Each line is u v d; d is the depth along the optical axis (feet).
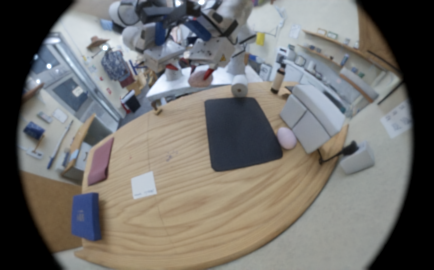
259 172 0.803
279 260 0.189
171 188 0.754
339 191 0.278
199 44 0.606
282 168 0.799
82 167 1.179
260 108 1.190
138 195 0.689
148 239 0.474
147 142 1.000
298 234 0.277
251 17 4.241
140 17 0.211
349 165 0.285
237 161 0.856
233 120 1.087
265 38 4.955
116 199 0.629
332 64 1.963
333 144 0.869
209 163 0.867
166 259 0.353
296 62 3.575
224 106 1.208
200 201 0.703
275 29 3.613
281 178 0.752
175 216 0.627
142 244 0.432
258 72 7.512
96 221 0.342
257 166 0.832
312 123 0.666
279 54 4.304
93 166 0.786
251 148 0.912
